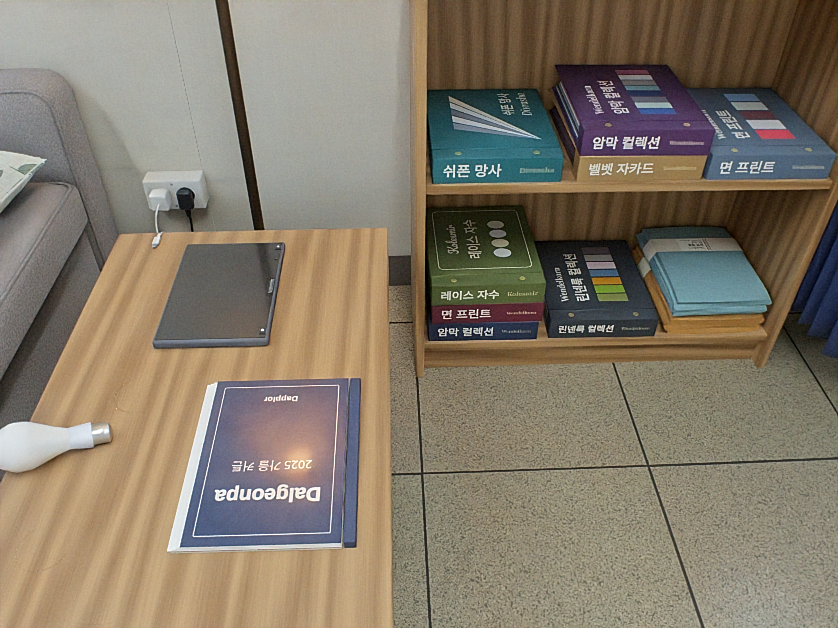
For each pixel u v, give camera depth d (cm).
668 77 138.9
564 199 165.4
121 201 162.5
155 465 86.7
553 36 140.6
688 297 149.2
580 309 152.7
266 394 94.0
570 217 168.8
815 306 147.4
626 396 152.6
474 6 136.3
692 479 136.3
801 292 150.5
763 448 141.9
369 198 164.7
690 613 116.0
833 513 130.3
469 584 120.1
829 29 128.1
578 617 115.6
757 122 135.5
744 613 115.9
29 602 73.2
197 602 73.4
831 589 119.0
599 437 144.1
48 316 130.9
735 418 147.9
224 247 118.6
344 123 152.3
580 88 134.5
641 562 123.1
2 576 75.4
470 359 157.8
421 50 109.7
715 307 149.8
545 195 164.5
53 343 132.6
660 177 128.1
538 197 164.8
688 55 144.1
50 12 134.7
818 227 134.4
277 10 136.5
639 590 119.2
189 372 98.7
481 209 163.6
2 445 82.0
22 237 122.6
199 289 110.2
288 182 161.1
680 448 142.0
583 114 126.0
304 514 80.2
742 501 132.4
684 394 153.0
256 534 78.2
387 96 148.7
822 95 131.1
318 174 160.1
